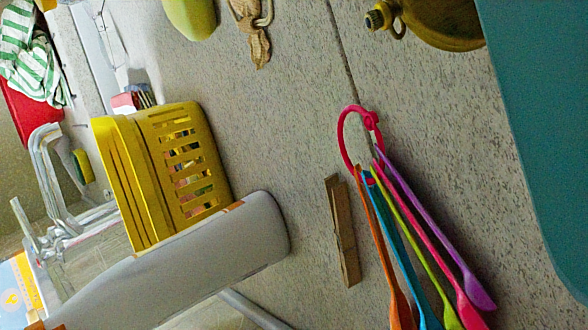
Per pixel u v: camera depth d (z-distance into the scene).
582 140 0.207
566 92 0.207
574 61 0.201
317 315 0.756
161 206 0.857
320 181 0.631
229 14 0.699
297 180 0.680
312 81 0.579
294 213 0.717
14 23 1.952
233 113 0.787
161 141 1.072
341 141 0.530
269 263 0.757
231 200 0.889
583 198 0.215
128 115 0.963
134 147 0.842
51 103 2.017
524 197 0.389
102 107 1.879
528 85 0.220
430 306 0.525
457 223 0.456
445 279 0.492
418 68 0.438
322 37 0.538
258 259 0.743
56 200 1.487
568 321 0.390
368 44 0.482
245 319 0.963
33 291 1.942
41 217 2.594
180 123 0.871
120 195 1.067
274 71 0.644
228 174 0.882
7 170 2.561
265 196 0.754
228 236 0.734
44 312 1.697
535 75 0.216
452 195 0.450
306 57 0.575
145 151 0.851
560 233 0.229
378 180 0.501
